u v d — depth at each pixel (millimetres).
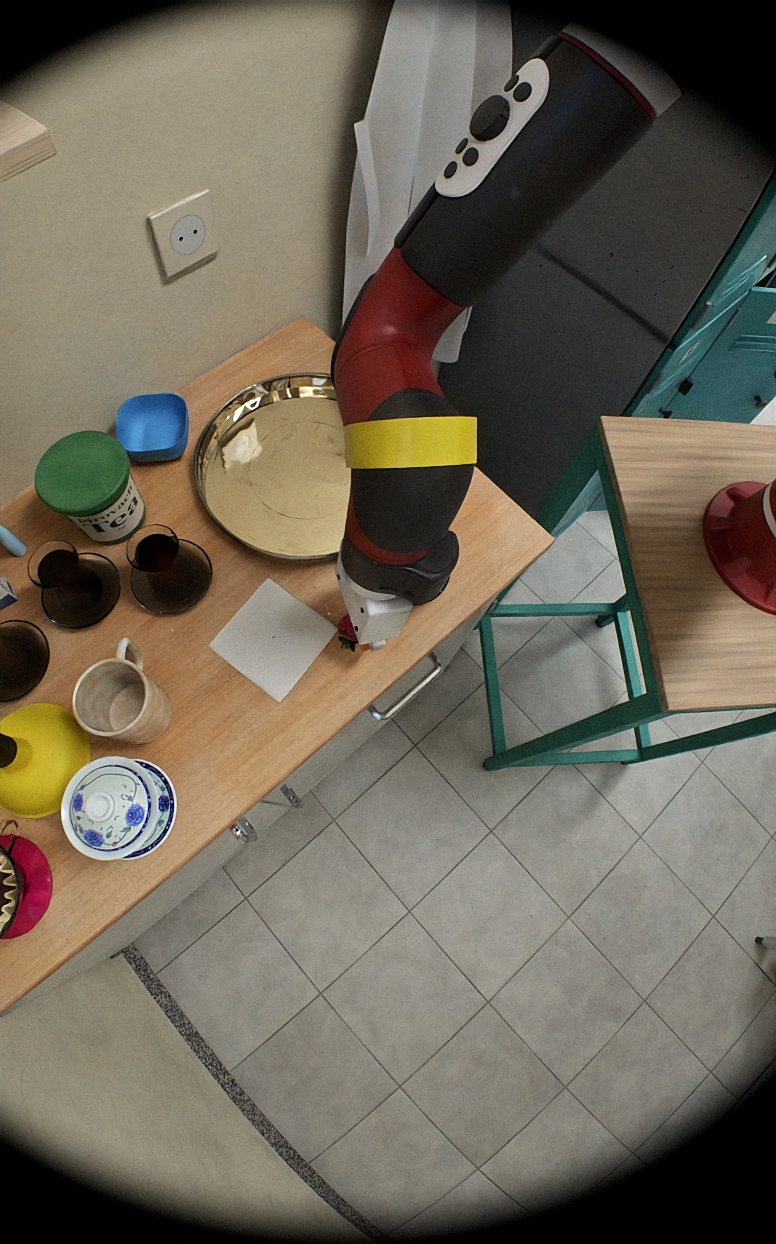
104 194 534
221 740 637
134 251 610
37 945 553
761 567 677
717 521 721
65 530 732
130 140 505
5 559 715
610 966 1323
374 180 684
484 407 1302
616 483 761
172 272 658
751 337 1027
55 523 735
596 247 823
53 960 548
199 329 769
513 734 1536
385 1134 1180
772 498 639
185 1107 968
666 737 1537
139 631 683
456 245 375
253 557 721
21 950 550
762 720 959
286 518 741
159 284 668
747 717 1558
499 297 1050
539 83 295
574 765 1507
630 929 1355
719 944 1336
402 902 1379
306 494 754
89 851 530
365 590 528
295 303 858
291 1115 1194
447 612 698
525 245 378
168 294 689
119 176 529
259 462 772
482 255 378
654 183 683
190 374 823
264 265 758
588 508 1676
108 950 1003
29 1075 699
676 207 683
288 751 634
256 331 848
